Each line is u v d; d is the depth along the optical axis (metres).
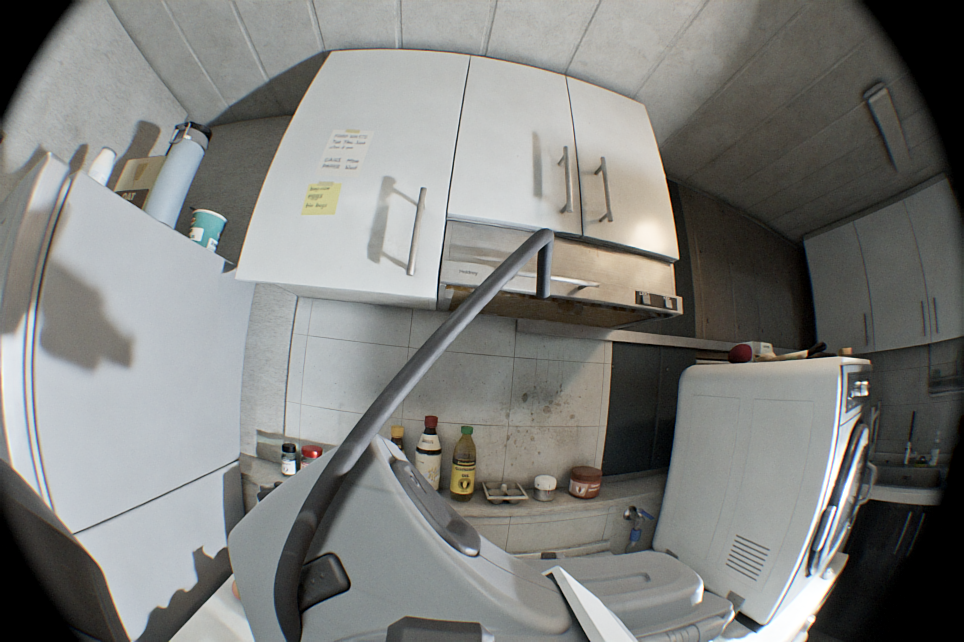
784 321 1.054
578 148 0.606
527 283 0.537
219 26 0.385
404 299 0.699
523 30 0.554
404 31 0.573
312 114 0.540
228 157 0.817
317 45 0.580
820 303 0.933
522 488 0.778
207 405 0.455
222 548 0.402
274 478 0.602
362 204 0.521
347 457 0.056
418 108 0.572
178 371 0.372
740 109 0.566
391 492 0.055
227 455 0.507
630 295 0.562
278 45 0.542
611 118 0.645
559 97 0.631
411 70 0.591
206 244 0.489
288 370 0.753
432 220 0.533
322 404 0.747
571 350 0.857
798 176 0.688
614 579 0.095
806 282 1.162
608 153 0.618
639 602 0.066
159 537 0.232
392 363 0.789
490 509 0.643
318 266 0.494
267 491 0.466
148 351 0.297
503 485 0.712
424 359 0.069
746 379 0.456
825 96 0.283
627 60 0.574
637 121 0.660
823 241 0.885
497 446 0.789
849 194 0.553
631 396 0.867
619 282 0.588
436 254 0.524
